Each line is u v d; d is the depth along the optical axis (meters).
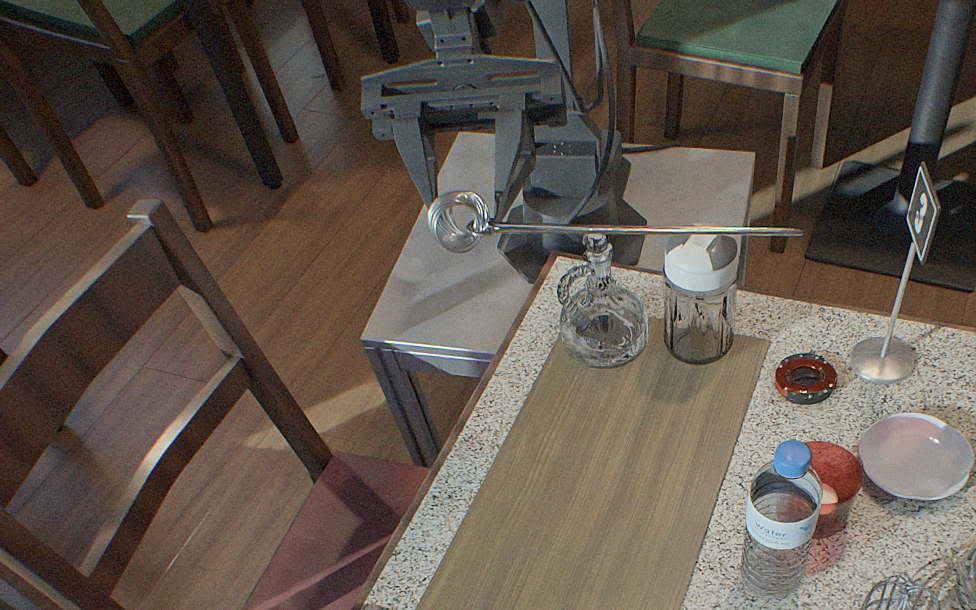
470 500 0.832
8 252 2.228
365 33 2.777
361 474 1.207
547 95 0.646
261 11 2.882
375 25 2.566
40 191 2.368
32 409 0.818
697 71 1.833
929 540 0.790
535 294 0.991
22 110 2.582
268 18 2.854
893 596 0.734
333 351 1.992
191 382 1.952
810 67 1.794
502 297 1.204
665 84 2.553
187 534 1.725
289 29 2.810
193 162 2.419
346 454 1.228
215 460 1.826
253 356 1.072
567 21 1.034
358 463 1.218
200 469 1.814
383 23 2.552
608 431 0.873
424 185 0.641
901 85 2.514
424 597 0.773
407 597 0.775
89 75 2.686
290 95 2.590
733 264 0.822
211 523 1.738
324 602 1.097
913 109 2.446
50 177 2.402
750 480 0.835
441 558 0.797
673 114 2.332
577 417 0.884
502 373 0.923
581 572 0.782
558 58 1.001
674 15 1.866
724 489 0.830
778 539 0.674
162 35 1.955
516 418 0.886
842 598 0.760
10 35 1.996
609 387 0.906
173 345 2.020
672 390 0.901
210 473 1.808
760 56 1.767
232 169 2.393
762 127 2.419
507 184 0.640
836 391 0.894
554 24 1.032
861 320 0.949
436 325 1.178
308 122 2.506
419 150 0.638
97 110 2.581
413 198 2.293
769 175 2.299
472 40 0.636
